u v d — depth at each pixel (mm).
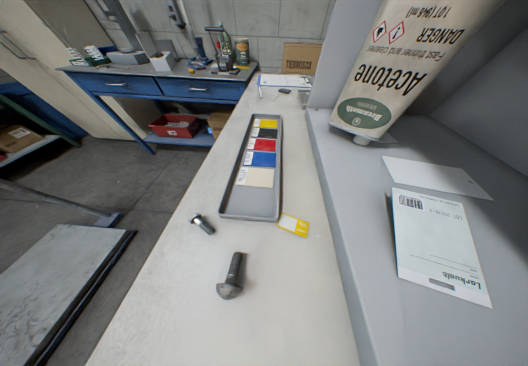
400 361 94
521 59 236
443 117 340
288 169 257
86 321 705
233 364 109
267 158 268
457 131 311
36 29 864
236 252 150
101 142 1708
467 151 264
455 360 95
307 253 164
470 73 290
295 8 958
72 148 1614
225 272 149
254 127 349
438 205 151
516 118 236
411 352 97
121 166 1444
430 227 142
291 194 220
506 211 177
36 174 1338
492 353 98
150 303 131
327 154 245
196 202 205
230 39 1040
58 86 1166
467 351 98
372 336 102
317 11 962
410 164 232
